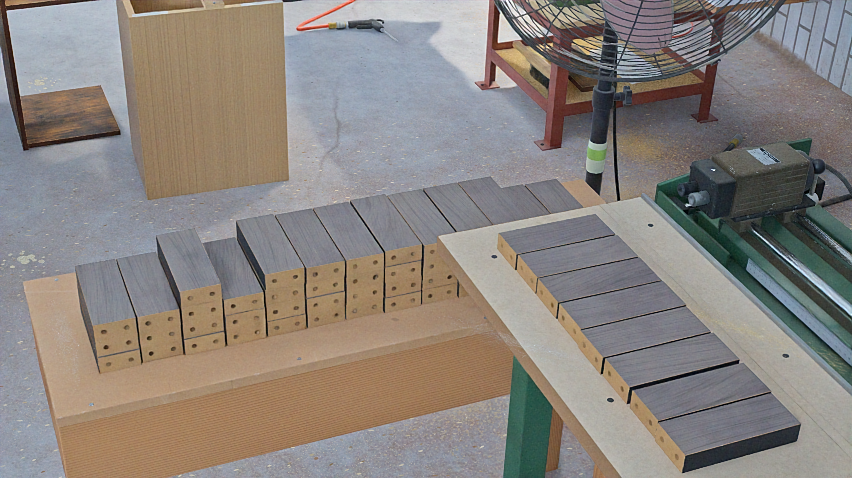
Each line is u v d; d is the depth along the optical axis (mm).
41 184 3499
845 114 4029
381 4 4693
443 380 1944
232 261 1884
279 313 1854
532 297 1714
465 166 3661
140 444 1781
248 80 3355
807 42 4302
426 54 4323
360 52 4320
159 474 1823
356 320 1909
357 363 1858
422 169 3638
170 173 3424
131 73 3319
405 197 2004
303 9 4629
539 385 1589
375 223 1935
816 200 2022
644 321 1627
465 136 3820
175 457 1818
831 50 4192
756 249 1956
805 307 1835
